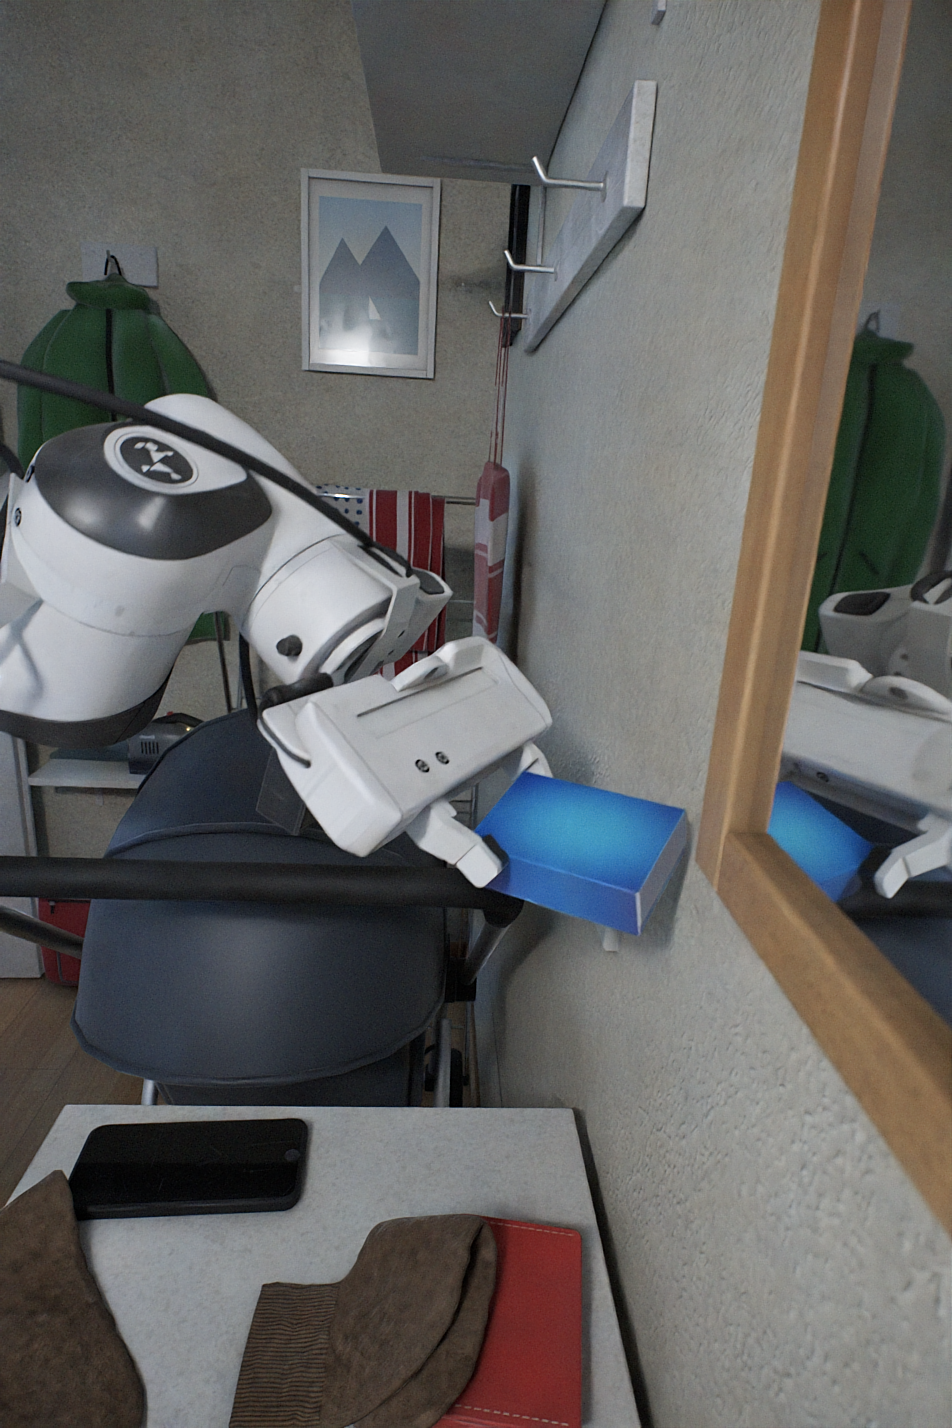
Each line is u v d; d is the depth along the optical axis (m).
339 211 1.768
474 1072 1.819
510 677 0.515
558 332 1.024
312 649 0.422
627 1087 0.555
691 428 0.471
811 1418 0.290
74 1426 0.415
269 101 1.712
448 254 1.813
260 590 0.428
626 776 0.591
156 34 1.668
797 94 0.345
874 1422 0.251
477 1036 1.894
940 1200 0.190
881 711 0.240
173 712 2.089
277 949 0.765
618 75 0.717
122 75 1.685
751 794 0.331
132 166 1.733
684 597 0.472
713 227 0.446
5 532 0.388
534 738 0.507
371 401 1.895
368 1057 0.786
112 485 0.353
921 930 0.217
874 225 0.255
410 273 1.811
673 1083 0.457
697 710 0.441
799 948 0.265
